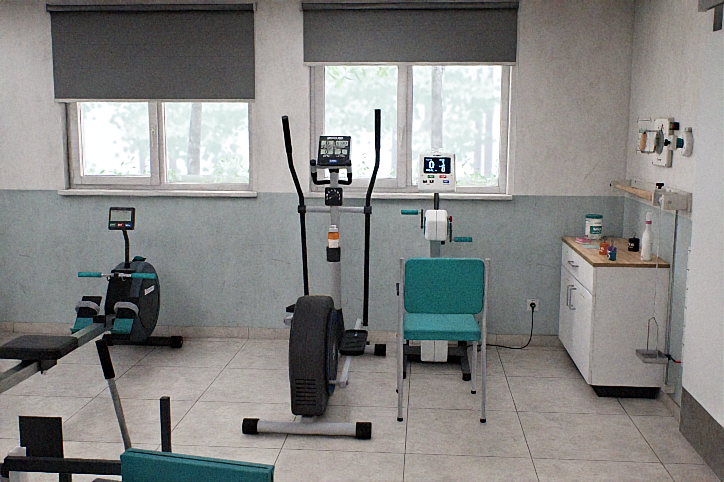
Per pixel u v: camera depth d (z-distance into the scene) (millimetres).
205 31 5319
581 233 5333
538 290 5414
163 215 5545
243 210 5494
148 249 5591
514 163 5299
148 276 4898
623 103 5185
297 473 3448
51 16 5388
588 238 5071
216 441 3793
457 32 5184
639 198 4905
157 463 1707
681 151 4006
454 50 5203
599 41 5139
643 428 3981
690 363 3752
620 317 4333
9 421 4035
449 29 5187
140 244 5590
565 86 5198
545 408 4257
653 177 4611
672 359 4103
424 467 3514
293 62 5315
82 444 3750
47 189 5584
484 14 5159
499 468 3508
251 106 5467
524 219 5349
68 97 5456
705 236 3578
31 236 5646
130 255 5608
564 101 5213
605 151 5240
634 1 5085
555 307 5422
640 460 3599
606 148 5236
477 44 5186
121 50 5380
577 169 5272
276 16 5279
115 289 4942
